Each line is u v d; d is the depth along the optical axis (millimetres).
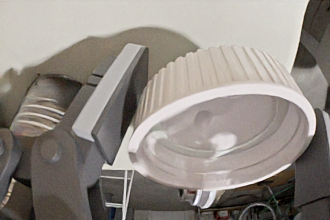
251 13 67
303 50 773
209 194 115
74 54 87
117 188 2685
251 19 70
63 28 74
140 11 71
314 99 1063
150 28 77
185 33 79
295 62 852
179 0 66
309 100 1078
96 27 76
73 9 67
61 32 76
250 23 71
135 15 72
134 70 53
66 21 71
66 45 82
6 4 57
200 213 3737
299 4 56
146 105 52
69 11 67
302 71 892
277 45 78
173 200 3137
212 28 76
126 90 51
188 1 66
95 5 67
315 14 582
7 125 144
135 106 66
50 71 95
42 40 77
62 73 97
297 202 52
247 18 70
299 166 60
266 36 75
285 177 2340
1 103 116
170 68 51
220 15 70
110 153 52
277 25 69
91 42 82
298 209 1963
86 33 78
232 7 66
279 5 60
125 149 166
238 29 75
